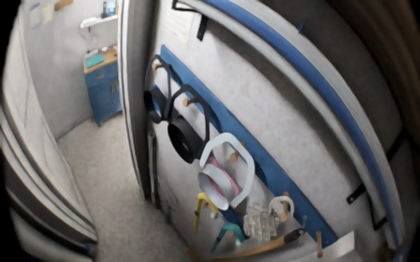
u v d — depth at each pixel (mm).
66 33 678
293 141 287
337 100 139
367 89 140
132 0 348
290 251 389
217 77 369
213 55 353
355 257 158
